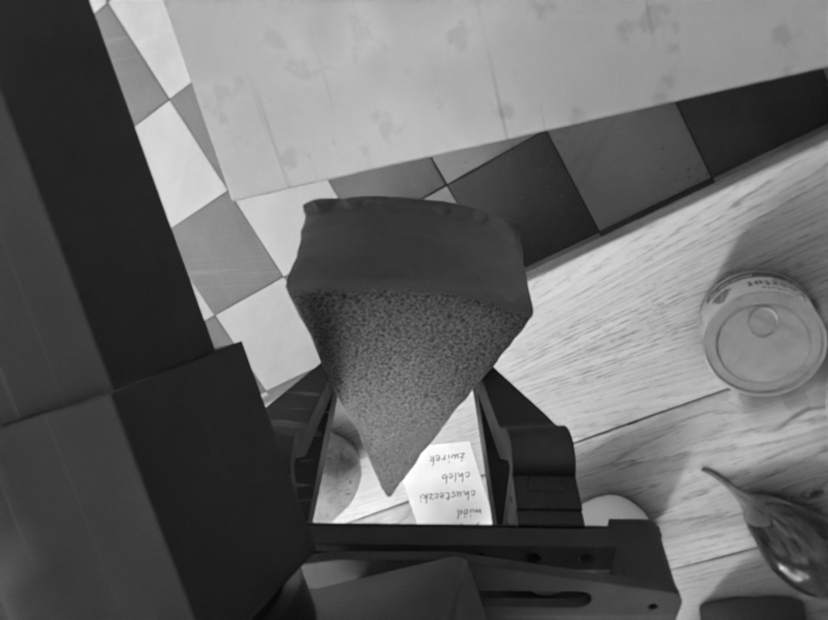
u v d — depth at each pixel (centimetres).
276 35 54.6
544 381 59.3
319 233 26.0
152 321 9.5
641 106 49.7
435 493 66.7
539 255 133.5
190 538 8.8
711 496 59.3
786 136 115.0
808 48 45.8
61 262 8.5
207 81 57.6
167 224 10.2
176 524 8.6
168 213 151.6
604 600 19.1
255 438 10.3
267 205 144.6
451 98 52.9
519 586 18.8
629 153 122.4
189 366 9.5
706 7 46.4
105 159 9.5
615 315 55.5
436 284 23.5
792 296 47.0
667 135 119.7
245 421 10.2
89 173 9.2
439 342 24.5
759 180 49.1
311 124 56.6
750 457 57.0
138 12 136.2
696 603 63.7
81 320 8.6
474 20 50.5
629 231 53.1
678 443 58.2
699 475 58.8
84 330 8.6
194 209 149.5
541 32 49.6
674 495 60.1
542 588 18.8
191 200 148.9
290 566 10.3
